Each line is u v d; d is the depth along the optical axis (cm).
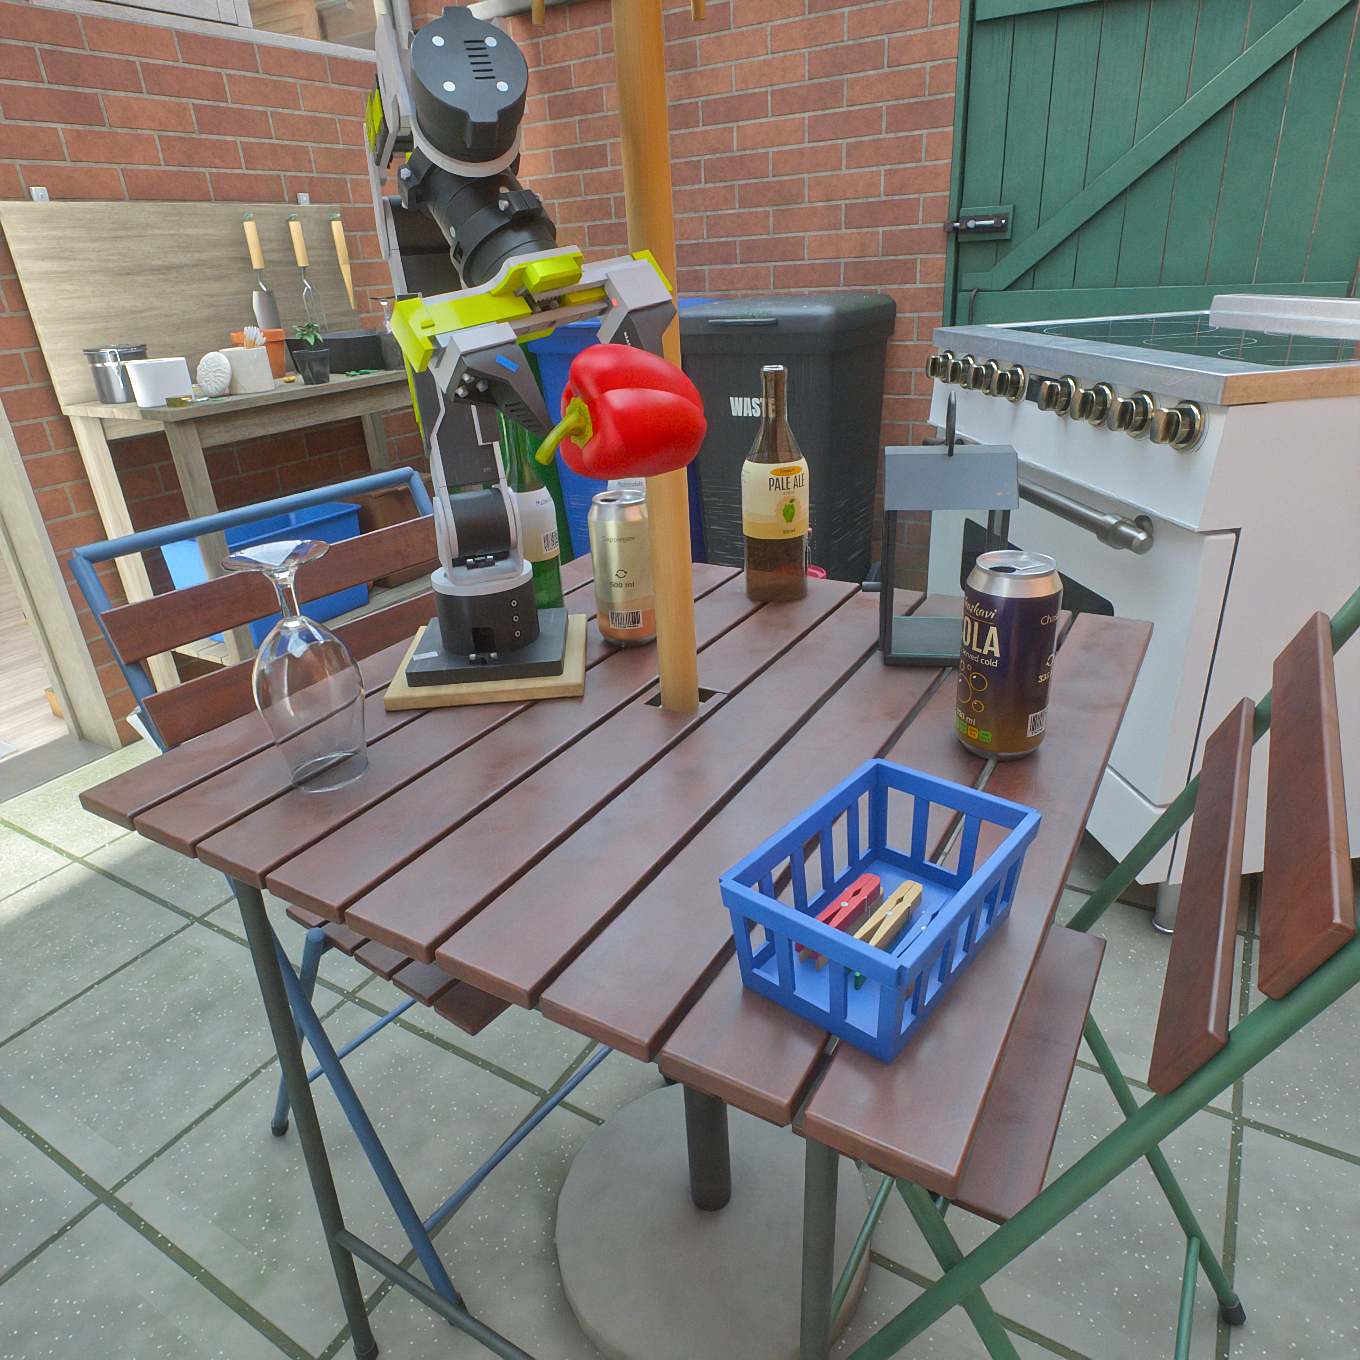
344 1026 145.3
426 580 270.0
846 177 254.8
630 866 59.6
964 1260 61.9
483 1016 83.3
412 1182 119.7
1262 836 142.0
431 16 280.7
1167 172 219.5
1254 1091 125.4
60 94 201.2
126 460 226.8
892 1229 110.5
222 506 250.5
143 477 231.1
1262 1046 44.2
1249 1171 114.7
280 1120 123.8
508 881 59.4
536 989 50.5
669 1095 124.8
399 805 68.0
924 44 233.0
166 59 218.5
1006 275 244.3
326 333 265.4
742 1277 101.0
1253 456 115.5
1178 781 135.4
